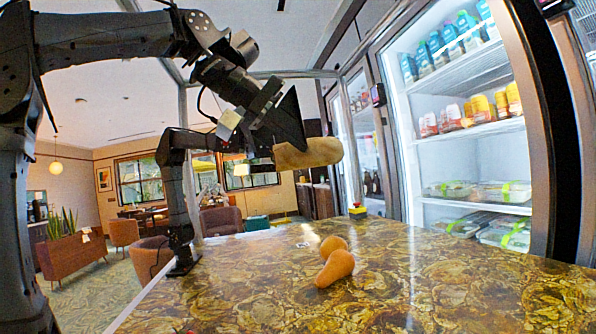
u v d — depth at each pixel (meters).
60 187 3.422
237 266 0.626
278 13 1.270
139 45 0.200
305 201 4.988
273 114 0.304
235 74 0.293
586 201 0.212
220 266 0.634
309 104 3.540
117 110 3.038
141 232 4.746
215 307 0.398
